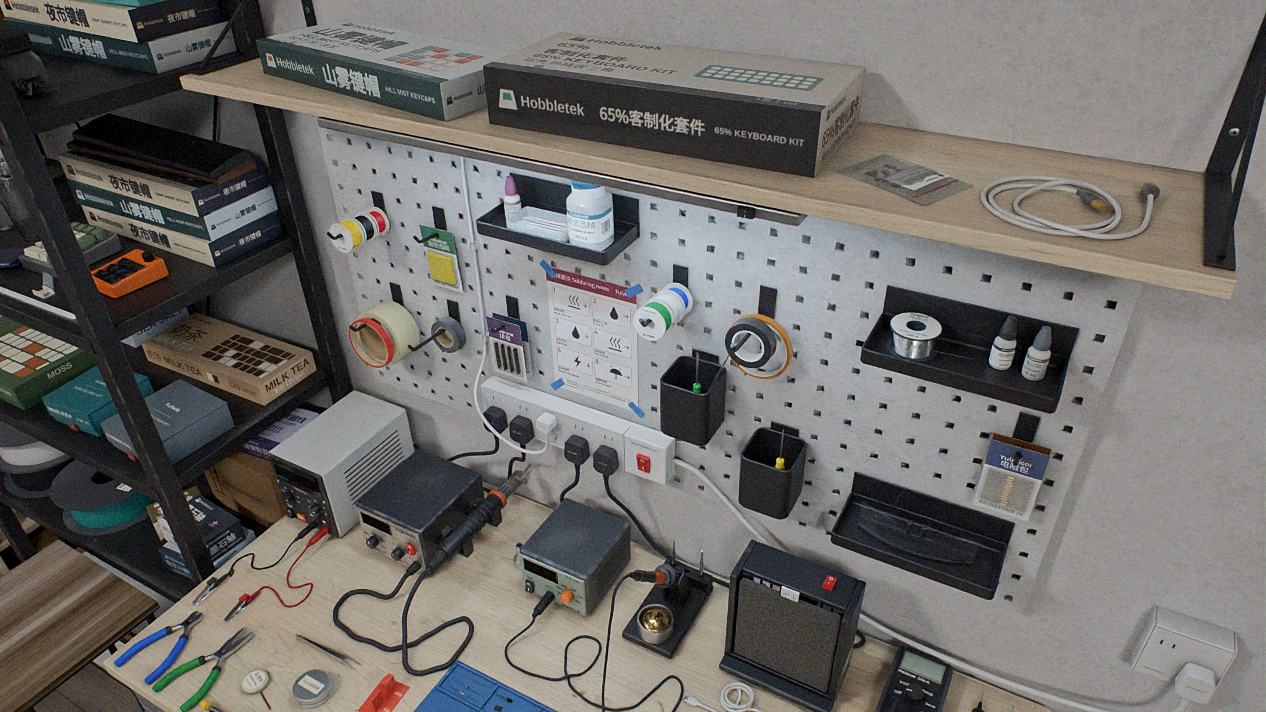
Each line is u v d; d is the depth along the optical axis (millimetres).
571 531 1337
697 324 1131
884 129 885
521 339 1274
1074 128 813
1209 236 664
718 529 1345
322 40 1061
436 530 1355
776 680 1197
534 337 1300
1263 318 815
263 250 1389
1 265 1336
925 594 1200
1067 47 782
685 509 1359
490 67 880
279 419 1511
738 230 1027
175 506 1347
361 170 1303
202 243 1325
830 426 1108
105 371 1197
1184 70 747
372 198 1317
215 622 1315
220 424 1433
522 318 1292
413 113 952
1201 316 841
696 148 819
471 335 1371
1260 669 1002
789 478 1093
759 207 779
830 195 748
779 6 891
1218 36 724
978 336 938
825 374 1070
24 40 1055
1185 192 741
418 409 1586
